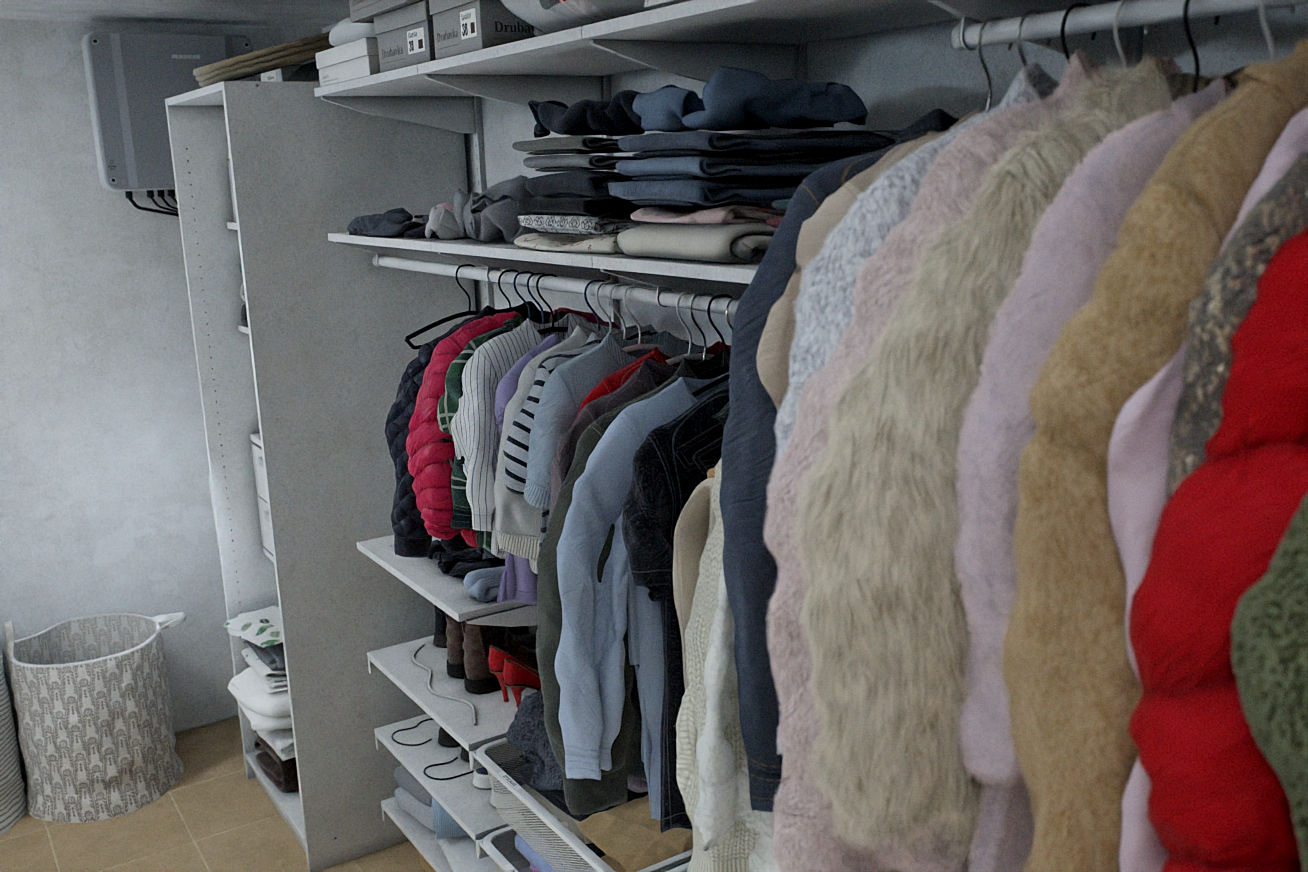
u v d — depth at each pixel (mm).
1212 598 724
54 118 3466
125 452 3724
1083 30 1167
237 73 2766
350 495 3014
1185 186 850
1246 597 699
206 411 3384
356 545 3045
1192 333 791
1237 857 725
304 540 2967
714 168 1558
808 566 1051
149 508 3791
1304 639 658
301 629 3001
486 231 2152
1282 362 721
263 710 3298
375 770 3179
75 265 3560
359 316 2950
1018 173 974
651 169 1646
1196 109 954
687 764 1477
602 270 1798
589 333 2023
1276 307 732
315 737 3070
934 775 1007
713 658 1321
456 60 2079
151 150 3485
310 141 2814
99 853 3258
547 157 1904
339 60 2558
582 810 1718
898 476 972
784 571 1107
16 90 3402
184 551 3873
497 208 2129
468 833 2607
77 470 3656
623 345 1949
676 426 1565
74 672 3340
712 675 1321
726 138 1563
